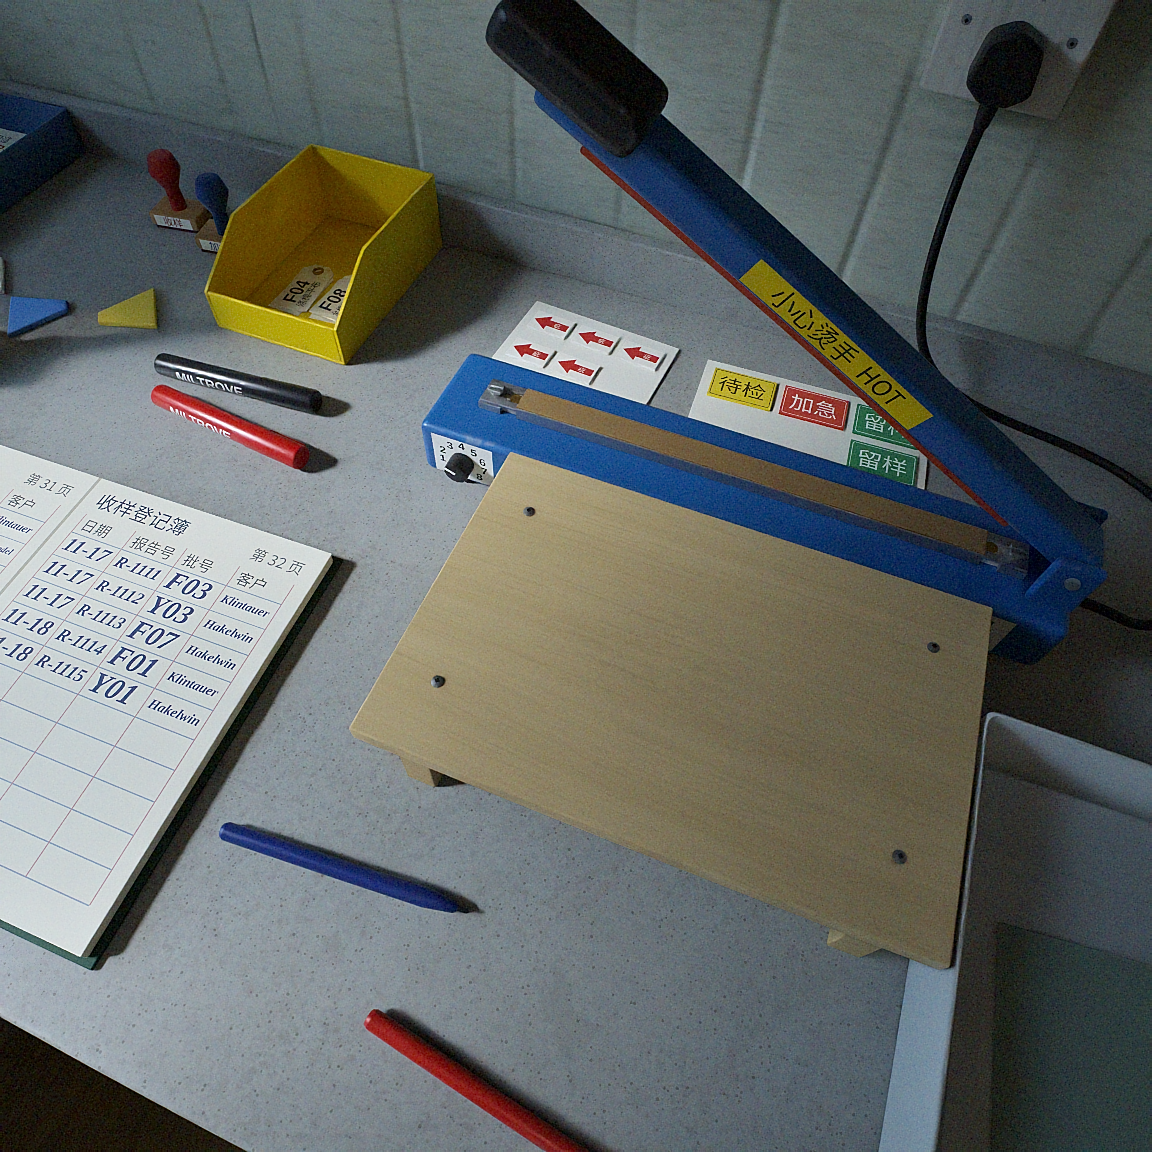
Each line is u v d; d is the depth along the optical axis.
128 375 0.613
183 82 0.722
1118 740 0.473
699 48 0.544
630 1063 0.374
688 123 0.588
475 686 0.411
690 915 0.411
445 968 0.393
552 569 0.452
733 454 0.506
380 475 0.566
